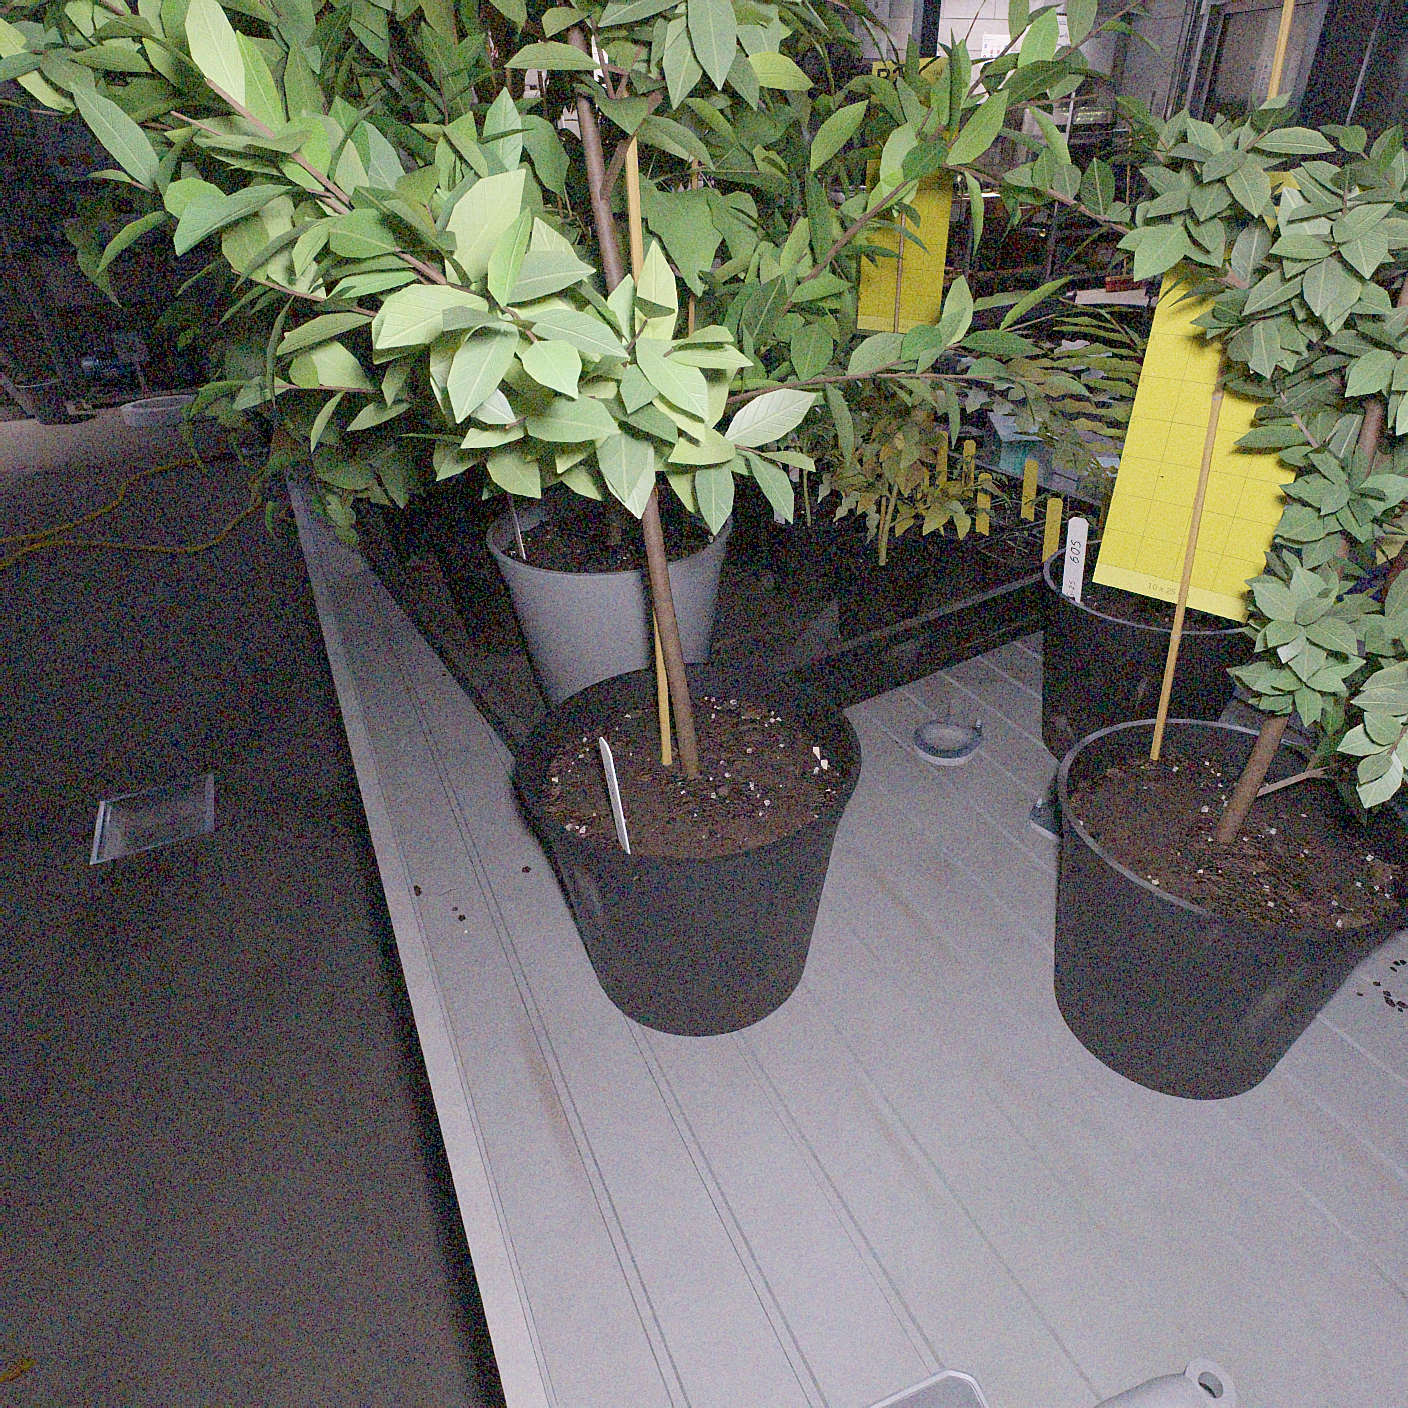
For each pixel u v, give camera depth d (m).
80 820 2.079
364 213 0.274
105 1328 1.182
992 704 1.019
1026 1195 0.553
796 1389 0.471
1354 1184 0.553
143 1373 1.137
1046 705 0.924
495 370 0.231
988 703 1.021
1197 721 0.648
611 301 0.342
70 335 5.531
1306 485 0.418
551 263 0.261
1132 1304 0.500
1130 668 0.804
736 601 1.250
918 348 0.462
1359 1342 0.482
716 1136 0.590
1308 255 0.291
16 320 5.386
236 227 0.279
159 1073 1.505
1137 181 7.878
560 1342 0.492
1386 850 0.562
